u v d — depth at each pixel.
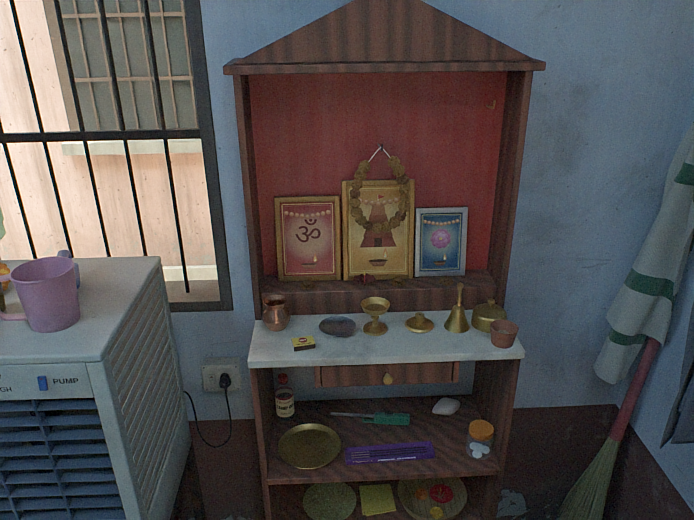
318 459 1.530
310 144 1.405
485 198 1.488
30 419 1.160
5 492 1.239
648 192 1.519
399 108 1.376
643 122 1.435
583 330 1.704
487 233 1.532
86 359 1.084
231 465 1.872
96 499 1.269
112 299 1.276
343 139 1.403
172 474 1.538
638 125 1.438
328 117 1.378
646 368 1.582
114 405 1.141
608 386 1.802
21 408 1.135
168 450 1.512
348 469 1.501
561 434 1.881
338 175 1.442
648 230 1.568
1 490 1.242
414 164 1.439
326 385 1.354
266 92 1.345
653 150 1.469
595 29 1.332
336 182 1.450
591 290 1.644
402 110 1.379
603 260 1.603
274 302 1.435
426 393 1.779
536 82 1.380
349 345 1.362
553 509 2.037
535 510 2.035
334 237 1.487
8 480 1.220
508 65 1.192
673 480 1.527
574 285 1.634
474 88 1.364
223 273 1.560
